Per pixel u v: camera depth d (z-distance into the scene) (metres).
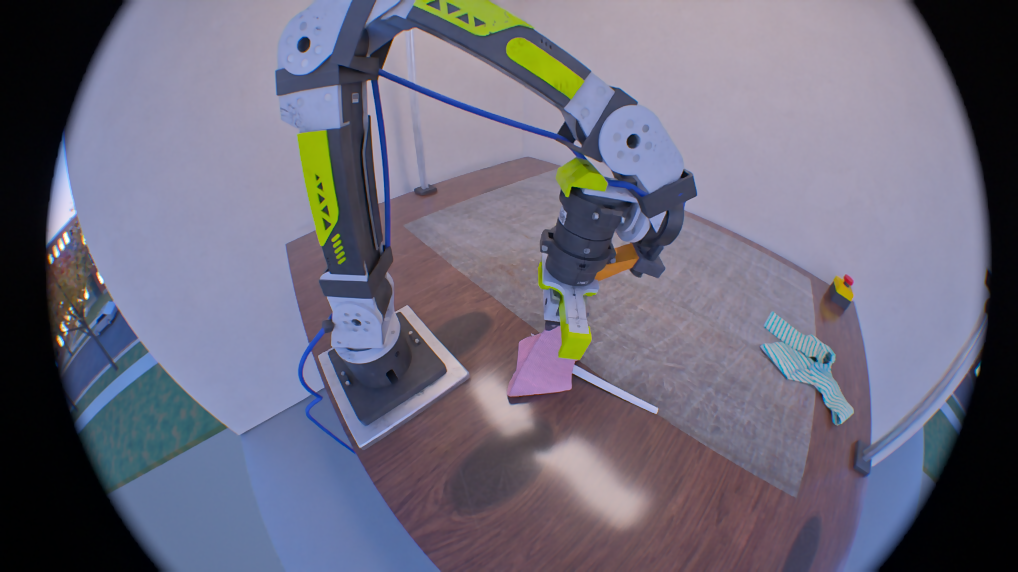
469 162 1.192
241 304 0.703
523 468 0.281
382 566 0.530
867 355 0.432
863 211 0.392
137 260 0.319
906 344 0.273
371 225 0.260
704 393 0.344
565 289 0.276
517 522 0.227
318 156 0.167
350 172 0.190
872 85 0.218
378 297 0.283
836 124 0.380
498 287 0.542
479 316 0.482
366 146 0.216
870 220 0.377
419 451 0.291
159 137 0.288
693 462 0.264
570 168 0.237
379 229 0.273
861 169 0.360
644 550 0.185
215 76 0.364
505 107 1.176
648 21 0.662
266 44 0.436
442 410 0.341
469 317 0.480
